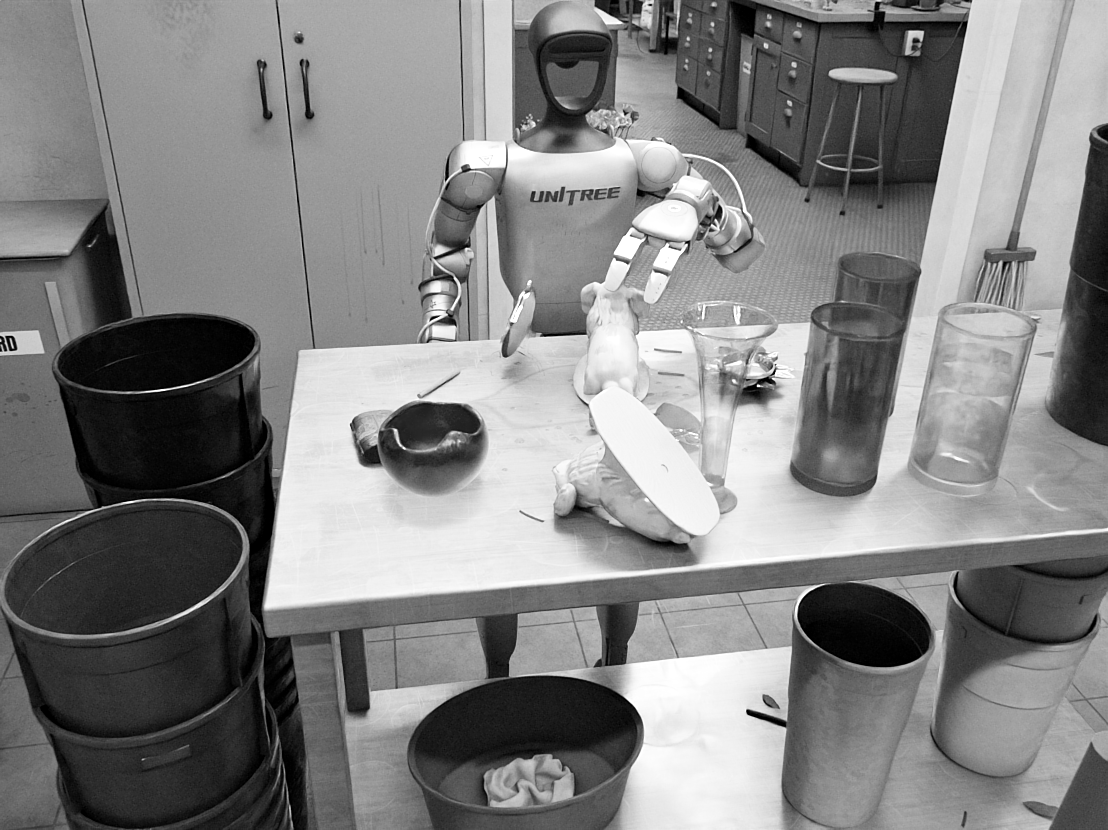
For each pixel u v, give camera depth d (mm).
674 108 7397
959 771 1637
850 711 1405
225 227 2368
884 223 4962
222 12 2154
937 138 5551
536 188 1467
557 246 1507
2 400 2428
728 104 6722
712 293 4077
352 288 2490
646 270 4306
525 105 4861
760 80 5981
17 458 2510
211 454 1257
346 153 2335
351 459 1196
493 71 2705
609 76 4861
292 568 1006
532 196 1468
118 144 2242
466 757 1619
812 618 1538
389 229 2437
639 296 1355
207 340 1400
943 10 5286
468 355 1462
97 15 2116
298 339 2529
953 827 1539
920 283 3365
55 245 2297
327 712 1050
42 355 2388
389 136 2334
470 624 2244
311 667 1019
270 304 2474
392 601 973
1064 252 3283
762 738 1693
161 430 1208
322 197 2373
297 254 2427
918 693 1794
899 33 5236
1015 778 1626
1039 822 1550
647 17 10354
